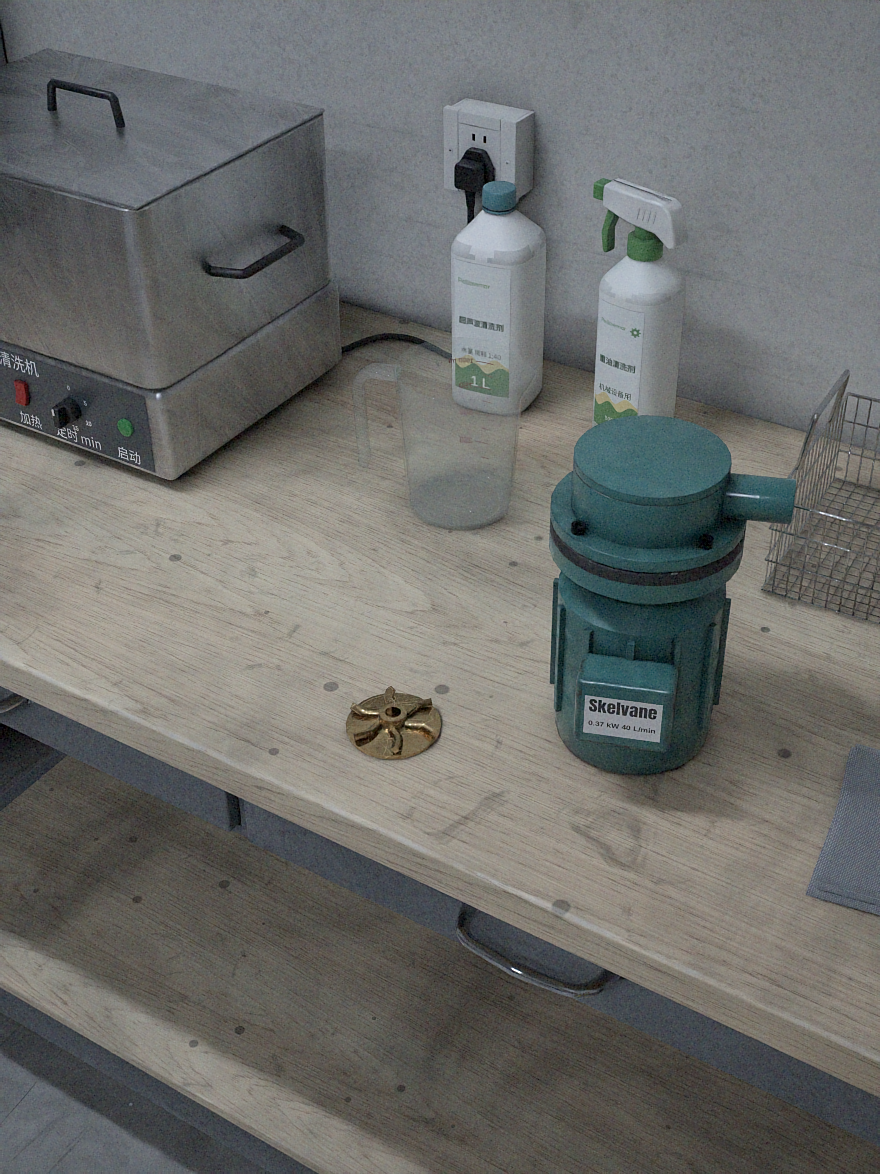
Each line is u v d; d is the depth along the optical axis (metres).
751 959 1.053
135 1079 1.778
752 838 1.143
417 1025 1.762
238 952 1.850
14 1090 1.991
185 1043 1.747
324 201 1.586
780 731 1.236
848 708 1.257
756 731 1.237
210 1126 1.734
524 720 1.251
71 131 1.503
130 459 1.532
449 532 1.466
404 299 1.809
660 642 1.115
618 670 1.112
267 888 1.930
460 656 1.317
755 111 1.460
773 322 1.563
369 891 1.305
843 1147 1.631
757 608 1.365
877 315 1.499
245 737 1.239
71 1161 1.908
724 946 1.062
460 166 1.587
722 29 1.437
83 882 1.943
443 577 1.409
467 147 1.605
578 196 1.611
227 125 1.510
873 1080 1.001
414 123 1.676
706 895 1.099
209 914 1.898
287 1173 1.689
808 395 1.584
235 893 1.925
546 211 1.642
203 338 1.487
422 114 1.664
